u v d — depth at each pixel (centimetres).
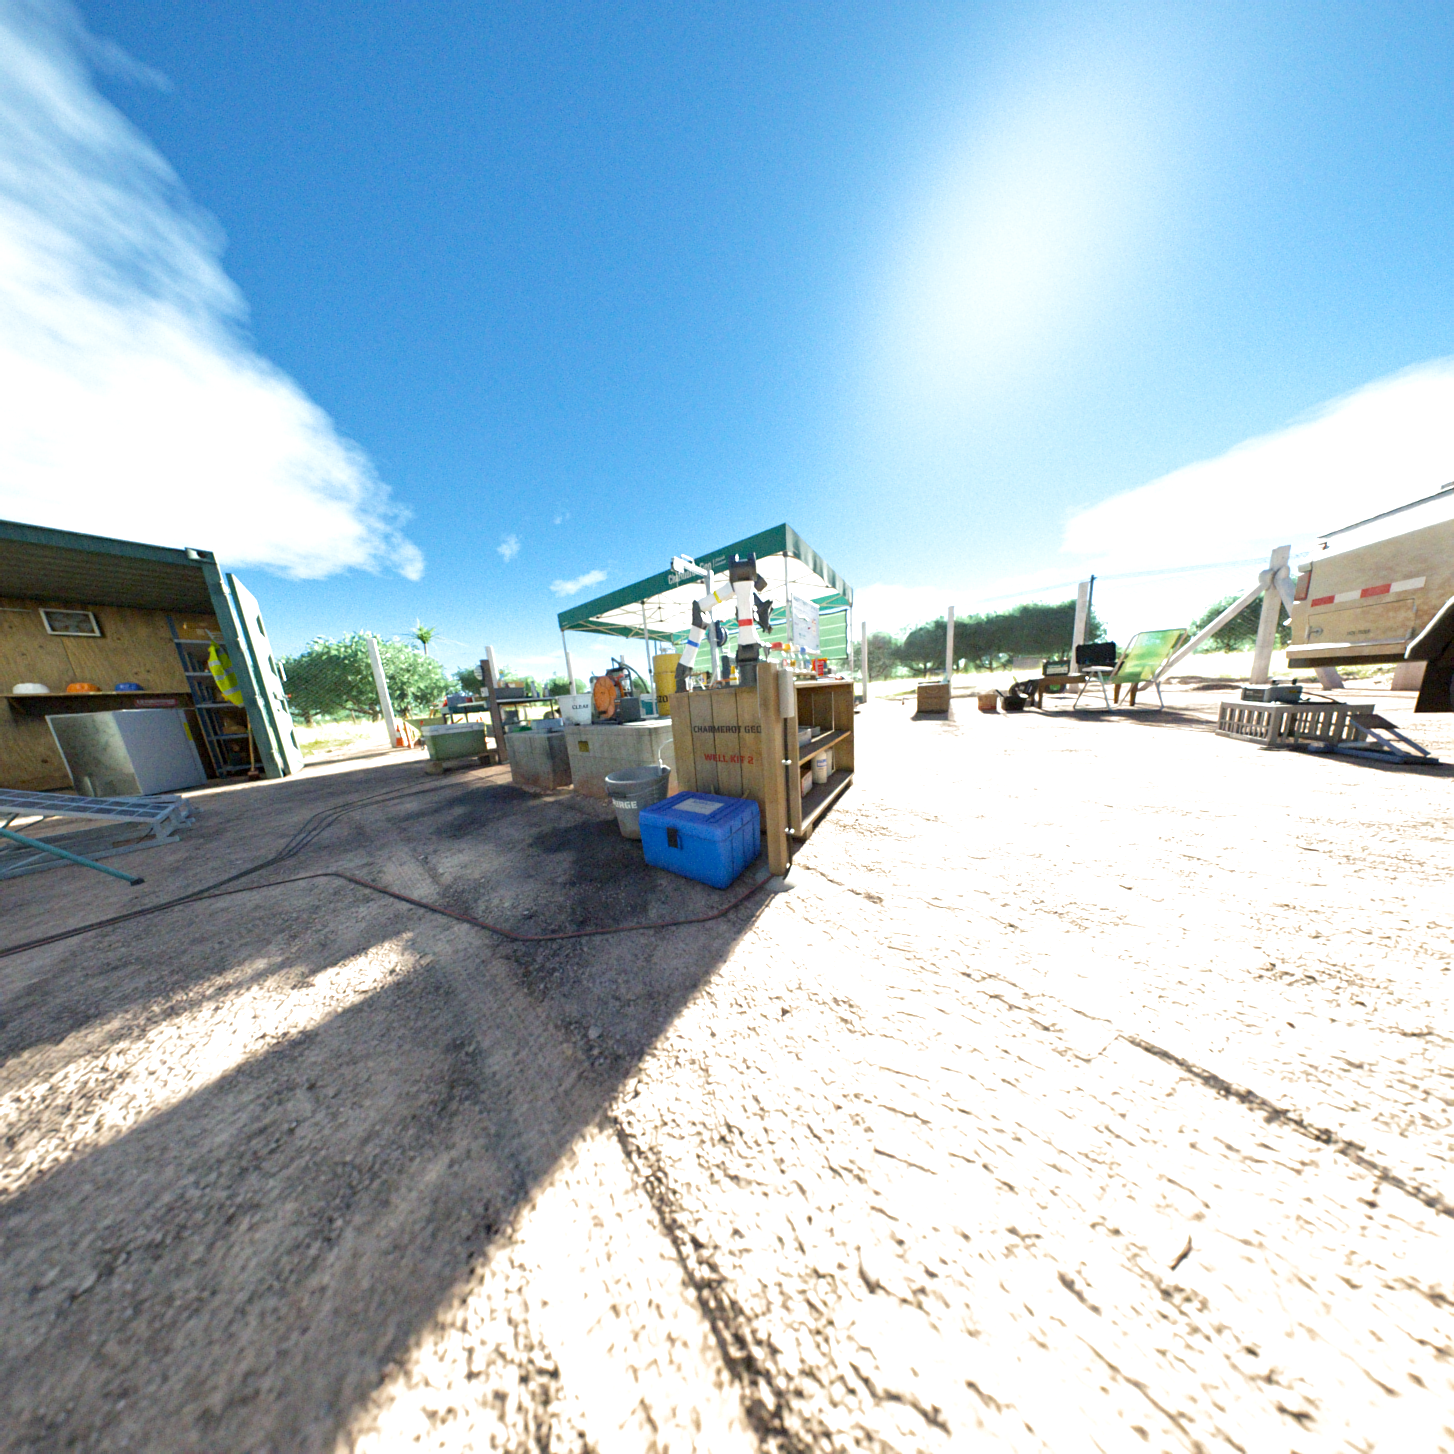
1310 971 57.0
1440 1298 27.9
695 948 72.9
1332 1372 25.4
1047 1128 40.0
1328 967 57.4
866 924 76.1
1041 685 449.7
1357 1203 33.0
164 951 86.0
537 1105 46.4
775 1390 26.4
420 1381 27.8
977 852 103.0
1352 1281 29.0
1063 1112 41.4
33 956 88.0
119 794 308.0
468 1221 36.3
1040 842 106.0
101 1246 36.6
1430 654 156.9
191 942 88.8
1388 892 73.5
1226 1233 31.8
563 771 218.5
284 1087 51.3
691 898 91.0
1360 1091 41.2
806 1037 52.7
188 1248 36.0
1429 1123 38.1
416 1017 61.5
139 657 432.9
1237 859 89.4
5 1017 68.7
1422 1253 30.0
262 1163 42.5
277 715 375.0
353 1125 45.8
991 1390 25.7
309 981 72.1
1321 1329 27.0
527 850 129.9
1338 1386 24.9
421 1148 42.8
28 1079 55.6
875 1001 57.6
